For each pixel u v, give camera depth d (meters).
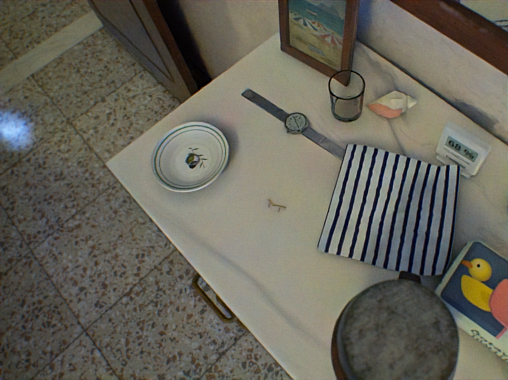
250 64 0.761
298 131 0.683
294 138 0.688
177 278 1.473
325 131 0.693
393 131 0.691
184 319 1.410
